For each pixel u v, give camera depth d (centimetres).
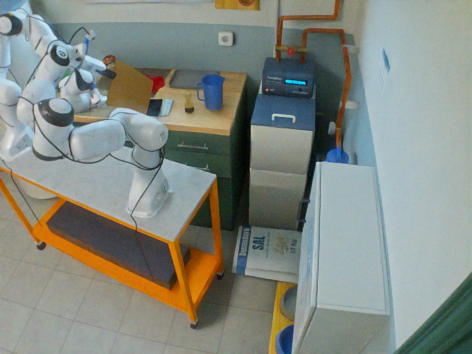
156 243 202.2
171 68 233.8
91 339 191.6
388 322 83.5
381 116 118.1
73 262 229.1
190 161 206.3
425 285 65.7
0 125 210.6
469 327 44.9
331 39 200.4
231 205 227.1
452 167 60.9
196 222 247.2
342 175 117.7
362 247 97.3
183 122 190.3
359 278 90.5
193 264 203.5
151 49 226.9
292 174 206.8
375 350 89.3
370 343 95.0
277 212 232.0
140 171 137.6
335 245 98.2
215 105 194.9
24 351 184.1
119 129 115.2
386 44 117.8
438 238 63.2
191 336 194.1
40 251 235.0
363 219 104.4
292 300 188.3
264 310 204.8
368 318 85.4
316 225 103.6
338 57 207.4
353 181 115.6
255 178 213.9
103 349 187.6
